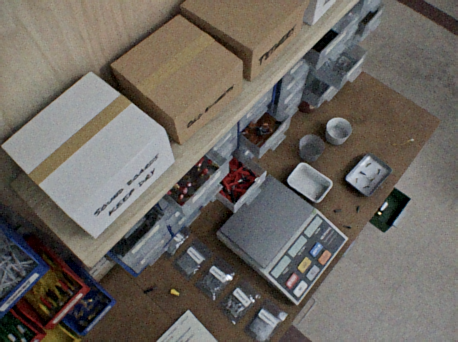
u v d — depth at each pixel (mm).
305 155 1345
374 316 1978
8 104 545
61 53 566
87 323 934
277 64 729
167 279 1181
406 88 2556
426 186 2267
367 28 1179
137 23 651
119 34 634
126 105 577
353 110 1417
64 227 606
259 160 1341
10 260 599
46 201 624
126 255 783
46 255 788
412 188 2263
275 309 1139
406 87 2559
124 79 633
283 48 743
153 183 634
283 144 1365
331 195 1283
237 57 637
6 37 478
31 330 737
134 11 628
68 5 523
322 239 1175
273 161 1338
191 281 1177
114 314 1142
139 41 682
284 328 1118
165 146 591
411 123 1391
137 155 543
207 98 624
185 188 701
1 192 639
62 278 782
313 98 1143
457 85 2563
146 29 677
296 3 675
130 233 800
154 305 1150
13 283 576
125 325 1129
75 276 761
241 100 698
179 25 668
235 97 699
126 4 606
